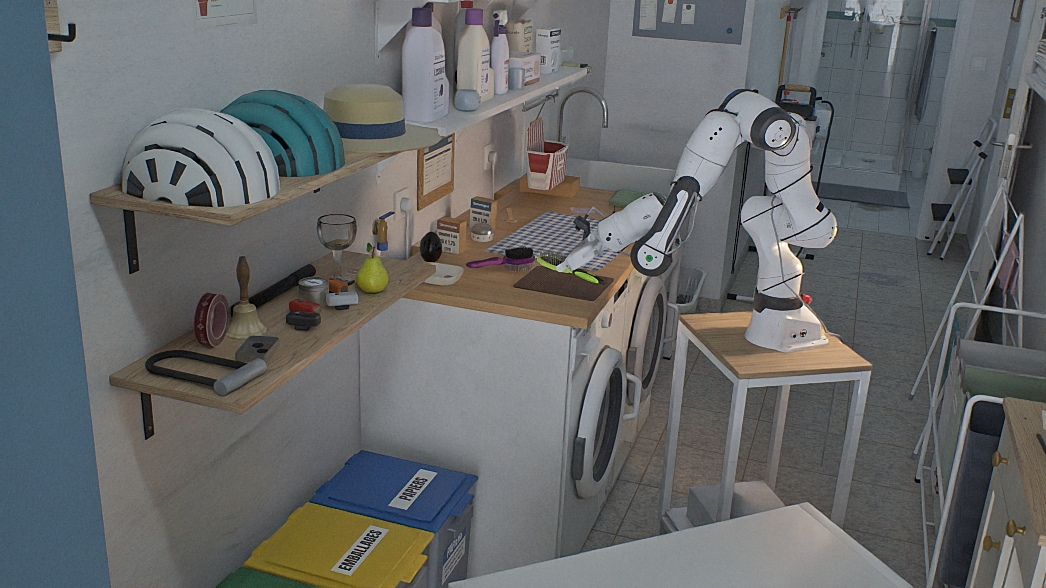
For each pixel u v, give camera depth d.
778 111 2.322
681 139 4.862
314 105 1.916
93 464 0.731
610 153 5.001
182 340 1.959
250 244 2.168
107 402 1.807
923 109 7.634
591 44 4.561
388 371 2.743
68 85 1.602
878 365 4.554
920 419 4.058
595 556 1.786
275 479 2.428
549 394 2.601
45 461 0.682
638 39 4.780
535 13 3.744
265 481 2.384
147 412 1.914
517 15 3.509
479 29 2.750
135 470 1.913
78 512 0.722
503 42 2.913
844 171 7.853
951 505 2.866
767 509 2.904
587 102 4.650
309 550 2.263
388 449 2.827
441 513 2.442
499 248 2.979
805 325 2.661
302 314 2.028
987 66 6.082
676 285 4.363
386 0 2.530
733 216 5.095
